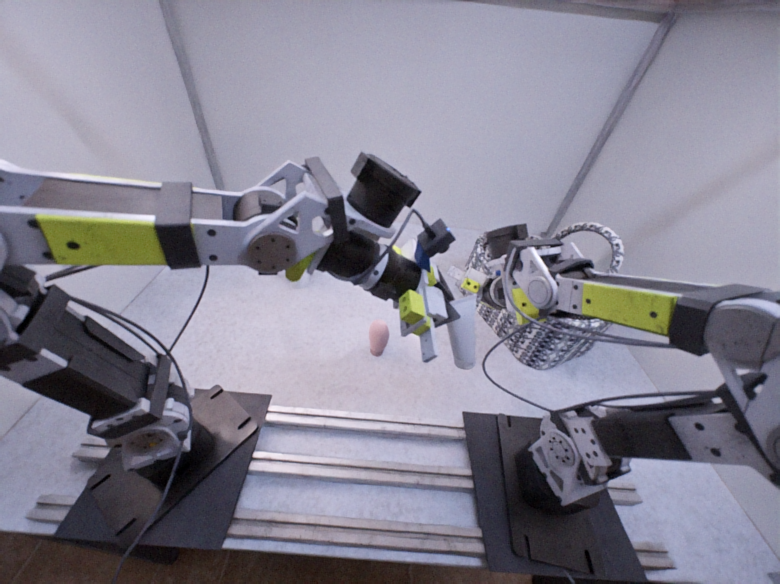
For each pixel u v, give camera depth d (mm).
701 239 624
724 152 597
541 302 384
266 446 530
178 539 402
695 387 610
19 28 479
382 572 980
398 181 267
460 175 1034
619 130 872
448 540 434
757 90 553
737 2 585
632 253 789
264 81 875
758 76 553
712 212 608
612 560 423
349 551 435
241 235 242
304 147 997
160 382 362
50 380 257
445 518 473
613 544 437
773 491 482
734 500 527
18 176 209
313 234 259
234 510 435
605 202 900
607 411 387
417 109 904
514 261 419
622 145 855
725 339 221
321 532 425
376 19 770
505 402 631
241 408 531
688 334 240
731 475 538
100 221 194
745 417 219
